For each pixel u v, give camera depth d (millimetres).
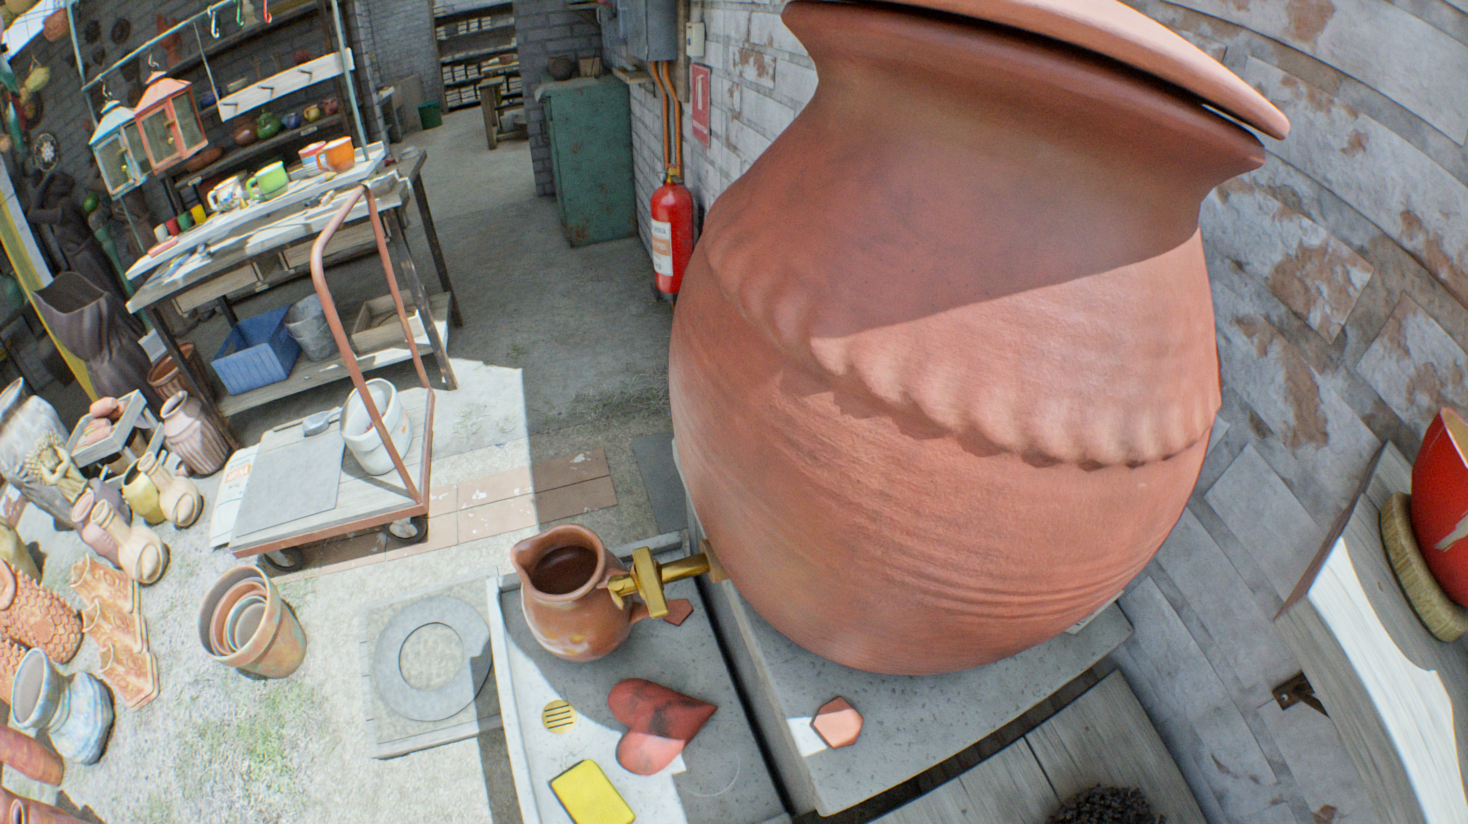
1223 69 102
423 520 1432
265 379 1648
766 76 955
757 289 225
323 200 1272
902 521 204
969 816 369
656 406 1898
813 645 331
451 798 965
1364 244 174
